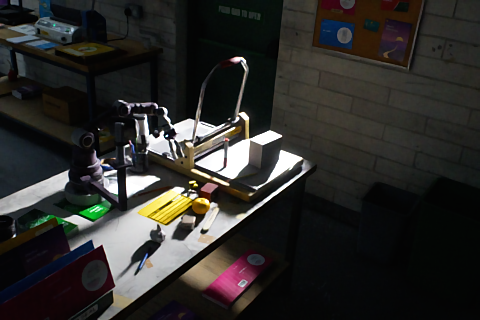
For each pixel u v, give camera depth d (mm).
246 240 2749
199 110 2074
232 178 2080
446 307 2690
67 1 4246
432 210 2571
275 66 3456
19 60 5010
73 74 4562
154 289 1561
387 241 2884
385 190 3052
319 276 2851
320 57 3045
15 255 1360
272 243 3102
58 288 1376
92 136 1868
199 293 2356
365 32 2813
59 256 1467
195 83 3949
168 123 2040
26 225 1741
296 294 2707
